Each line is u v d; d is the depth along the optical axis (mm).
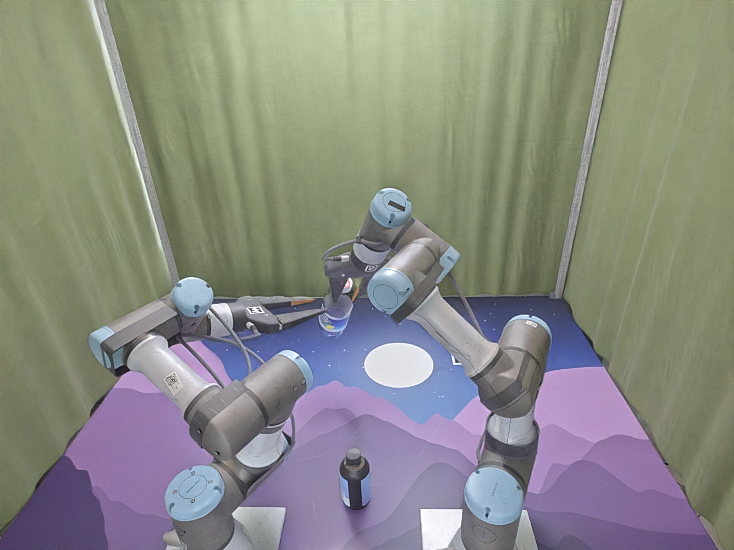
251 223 1520
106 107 1270
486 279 1614
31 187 993
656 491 945
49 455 1037
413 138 1379
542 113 1324
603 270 1304
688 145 929
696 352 905
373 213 706
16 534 905
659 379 1048
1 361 911
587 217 1408
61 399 1081
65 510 947
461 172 1423
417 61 1275
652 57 1050
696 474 907
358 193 1468
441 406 1171
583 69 1271
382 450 1056
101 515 935
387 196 706
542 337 698
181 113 1366
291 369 677
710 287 873
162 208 1515
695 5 903
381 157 1400
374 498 950
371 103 1328
